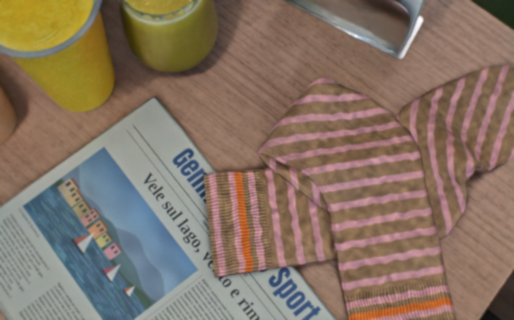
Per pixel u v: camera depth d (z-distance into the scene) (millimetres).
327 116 598
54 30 490
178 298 562
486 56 637
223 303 561
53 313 557
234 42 639
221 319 557
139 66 631
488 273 576
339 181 577
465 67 633
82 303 560
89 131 611
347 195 577
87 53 521
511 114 613
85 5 496
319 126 596
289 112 596
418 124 598
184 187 590
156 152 600
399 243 572
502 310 1200
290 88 625
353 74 630
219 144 609
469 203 594
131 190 589
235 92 624
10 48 485
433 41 641
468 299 569
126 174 593
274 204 585
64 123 614
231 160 604
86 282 565
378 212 577
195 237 577
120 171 594
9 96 621
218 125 614
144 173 594
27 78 627
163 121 608
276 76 629
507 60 636
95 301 561
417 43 640
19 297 561
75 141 609
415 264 570
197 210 584
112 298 561
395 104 621
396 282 567
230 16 647
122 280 566
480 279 574
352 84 627
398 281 568
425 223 577
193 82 626
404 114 608
